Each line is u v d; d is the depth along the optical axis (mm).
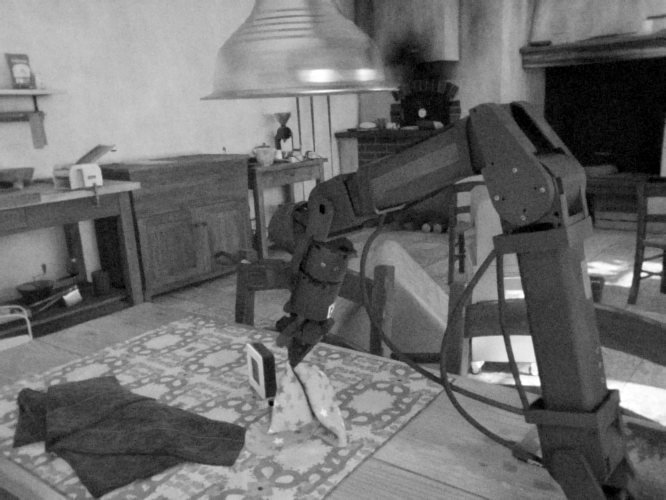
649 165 5909
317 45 598
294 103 5731
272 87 599
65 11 3960
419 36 5595
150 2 4430
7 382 1113
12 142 3796
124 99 4356
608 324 1040
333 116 6202
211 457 825
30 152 3887
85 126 4152
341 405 958
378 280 1305
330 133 6050
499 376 2787
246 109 5268
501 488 739
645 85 5778
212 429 879
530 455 617
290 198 5704
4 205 3017
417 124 5881
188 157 4596
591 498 567
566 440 581
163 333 1315
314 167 5351
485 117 551
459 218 5649
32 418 914
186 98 4768
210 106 4959
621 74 5880
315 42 599
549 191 527
